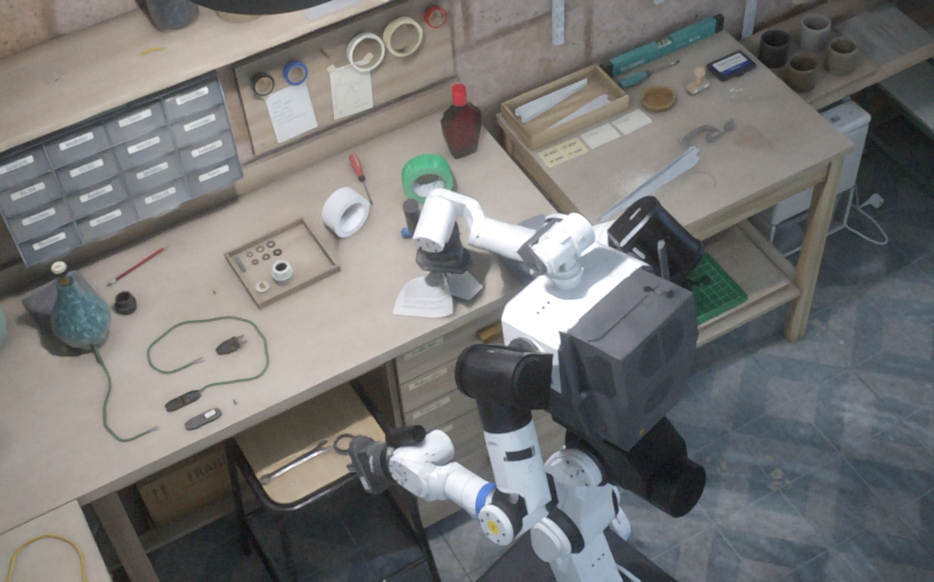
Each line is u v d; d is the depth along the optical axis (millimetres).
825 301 4053
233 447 3031
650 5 3552
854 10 3870
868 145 4374
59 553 2599
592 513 2821
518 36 3378
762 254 3875
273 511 2919
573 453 2565
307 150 3238
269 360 2884
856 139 3870
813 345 3946
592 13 3461
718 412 3809
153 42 2671
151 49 2648
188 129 2833
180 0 2641
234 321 2962
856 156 3934
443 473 2462
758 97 3493
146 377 2873
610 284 2323
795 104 3467
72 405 2835
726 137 3401
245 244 3084
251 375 2860
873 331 3968
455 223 2764
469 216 2725
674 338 2279
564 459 2586
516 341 2313
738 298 3745
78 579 2559
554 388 2322
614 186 3309
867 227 4242
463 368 2267
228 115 2865
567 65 3544
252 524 3655
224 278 3048
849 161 3933
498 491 2320
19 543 2619
